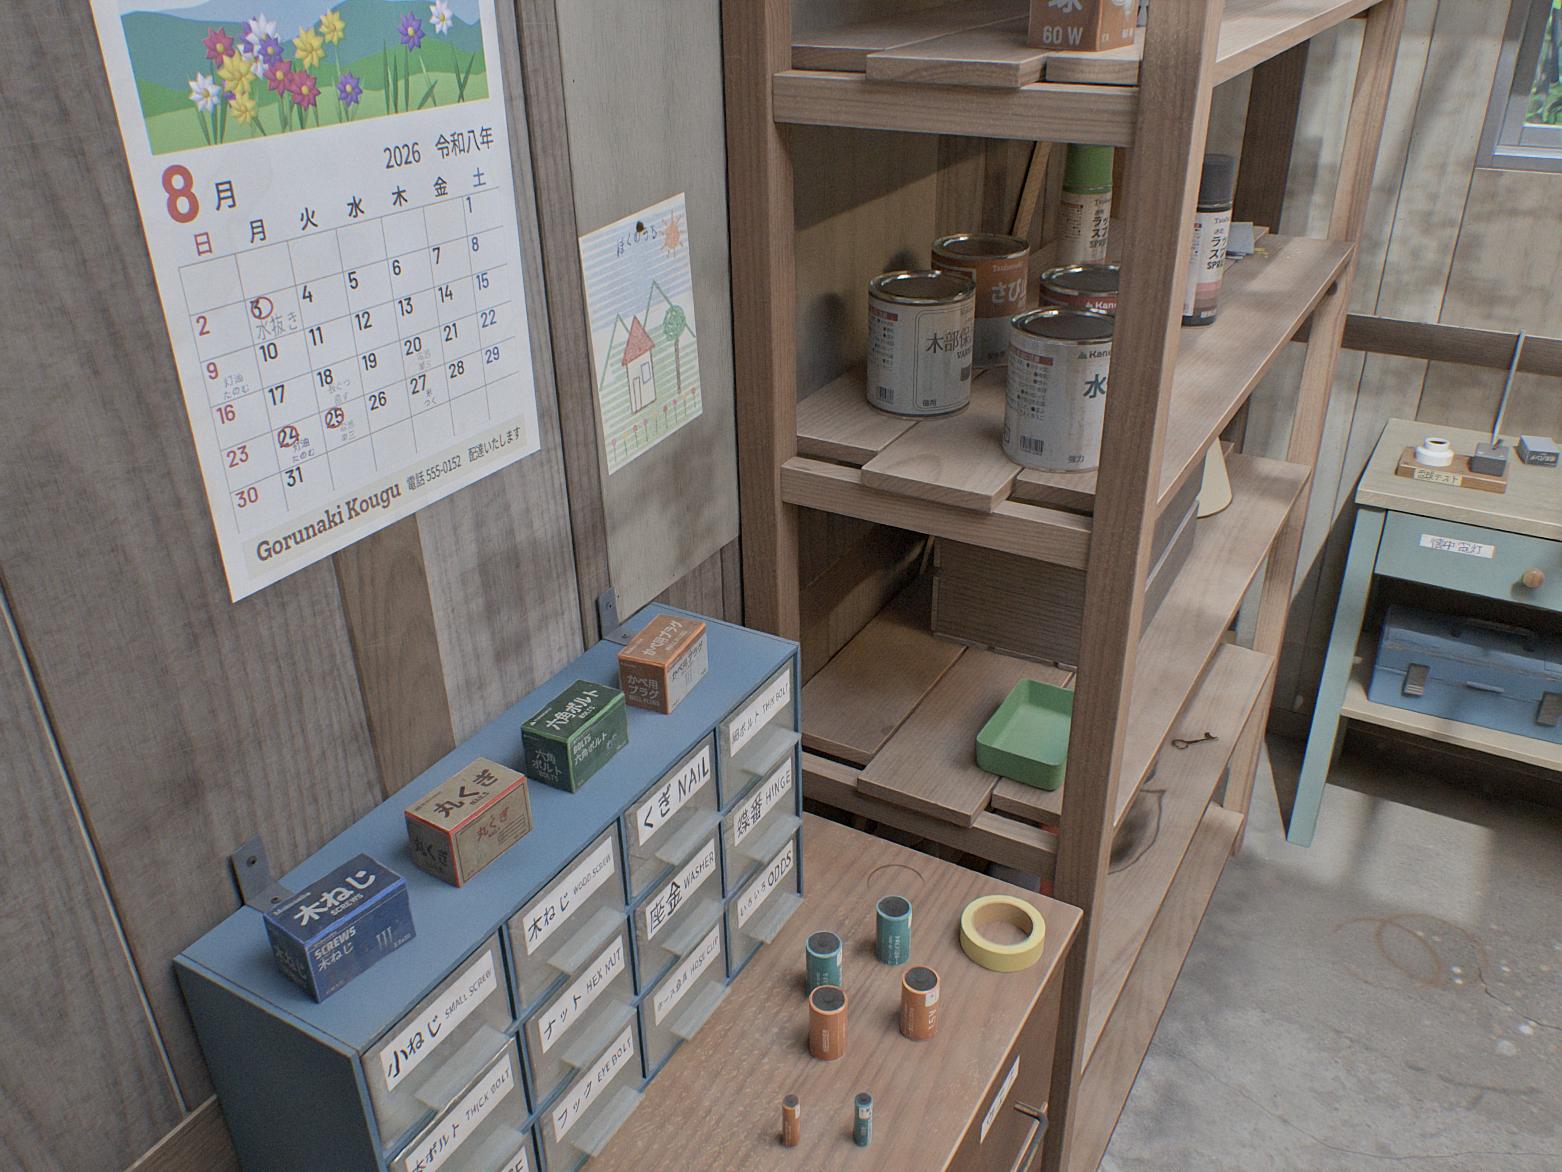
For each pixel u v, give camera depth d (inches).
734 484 52.15
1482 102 86.31
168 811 31.87
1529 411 92.80
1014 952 47.22
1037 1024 48.87
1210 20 36.49
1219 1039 84.28
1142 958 84.90
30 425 26.65
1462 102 86.89
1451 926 92.91
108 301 27.50
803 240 52.48
